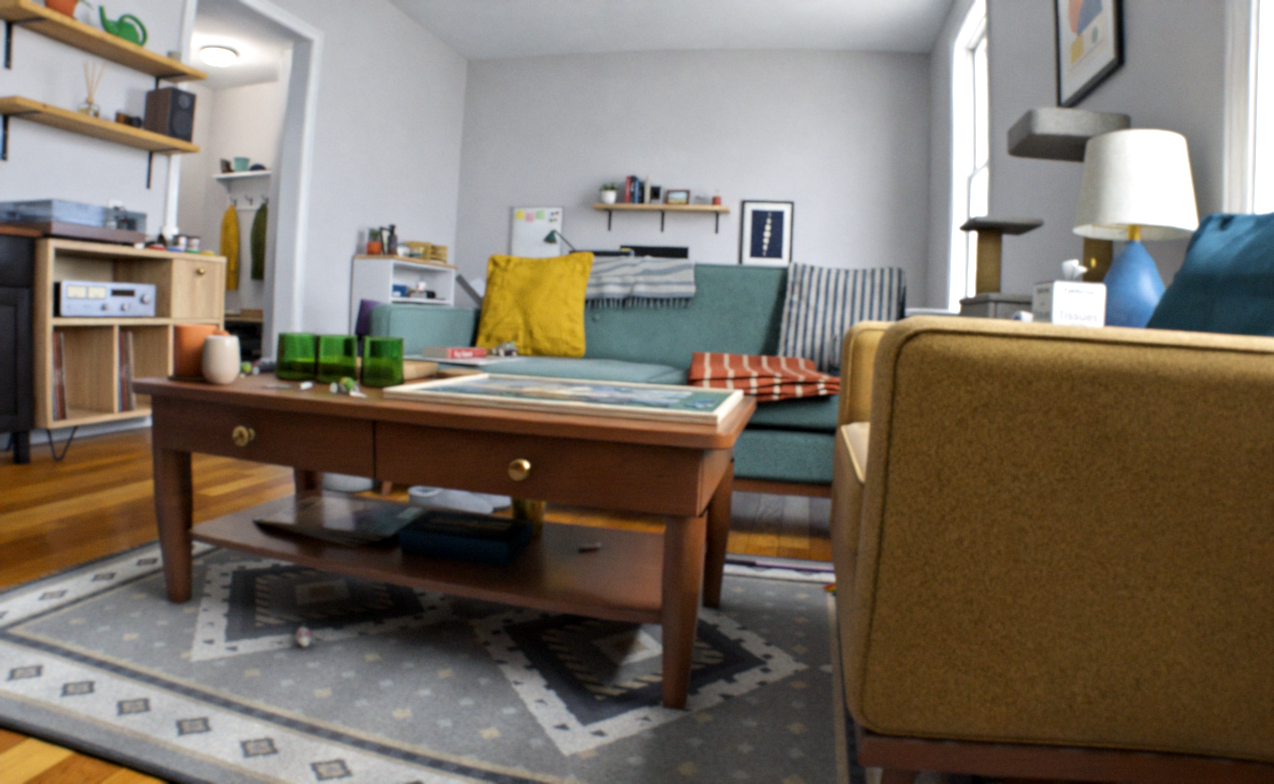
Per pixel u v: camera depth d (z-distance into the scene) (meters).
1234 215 0.935
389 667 1.105
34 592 1.202
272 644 1.132
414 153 5.329
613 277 2.674
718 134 5.603
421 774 0.830
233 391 1.133
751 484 1.941
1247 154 1.232
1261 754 0.597
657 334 2.652
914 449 0.651
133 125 2.674
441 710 0.990
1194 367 0.593
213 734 0.850
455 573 1.176
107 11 2.647
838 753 0.921
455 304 6.130
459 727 0.949
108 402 2.470
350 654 1.133
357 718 0.941
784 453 1.901
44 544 1.468
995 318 1.771
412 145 5.289
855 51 5.346
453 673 1.107
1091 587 0.619
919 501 0.650
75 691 0.901
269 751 0.834
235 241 6.508
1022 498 0.629
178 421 1.193
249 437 1.132
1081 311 1.338
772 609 1.453
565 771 0.865
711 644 1.279
